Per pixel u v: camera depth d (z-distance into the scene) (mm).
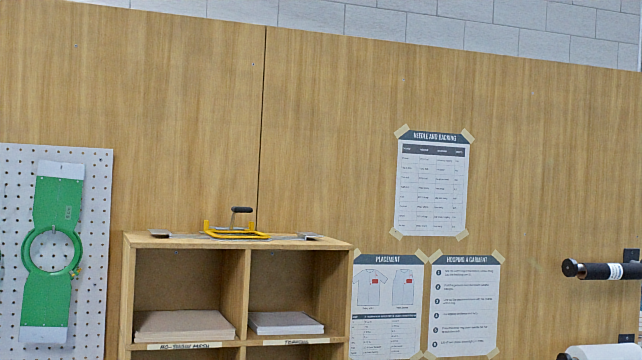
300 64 1699
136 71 1568
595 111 2006
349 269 1507
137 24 1565
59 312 1449
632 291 2074
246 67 1654
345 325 1508
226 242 1428
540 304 1962
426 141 1822
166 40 1588
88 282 1523
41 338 1438
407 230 1811
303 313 1649
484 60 1875
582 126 1992
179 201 1610
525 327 1948
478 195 1882
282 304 1697
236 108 1648
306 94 1707
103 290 1535
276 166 1686
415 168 1814
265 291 1681
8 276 1468
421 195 1822
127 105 1564
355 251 1763
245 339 1433
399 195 1800
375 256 1783
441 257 1848
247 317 1433
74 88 1524
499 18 4384
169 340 1393
